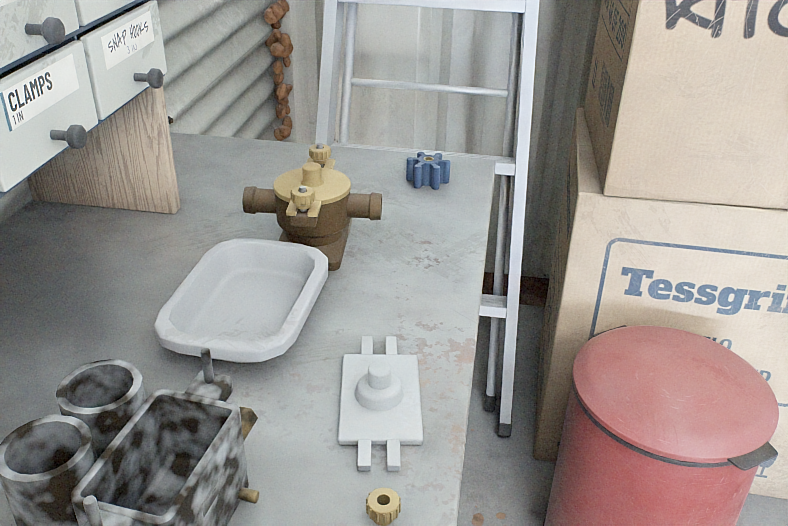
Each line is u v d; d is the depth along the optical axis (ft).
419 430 1.794
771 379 4.370
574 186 4.327
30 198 3.114
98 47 2.053
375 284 2.367
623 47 3.696
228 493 1.544
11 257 2.454
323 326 2.175
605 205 4.011
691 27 3.439
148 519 1.302
